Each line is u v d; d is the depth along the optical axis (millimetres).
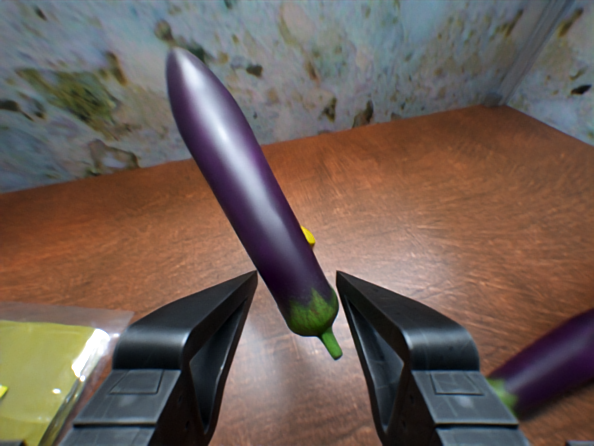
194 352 70
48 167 452
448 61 531
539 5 499
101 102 401
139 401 56
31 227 401
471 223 379
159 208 422
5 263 355
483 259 336
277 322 287
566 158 482
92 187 466
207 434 82
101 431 52
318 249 355
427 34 475
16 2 300
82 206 431
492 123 583
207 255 354
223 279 327
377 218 392
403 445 69
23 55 335
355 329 109
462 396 58
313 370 254
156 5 336
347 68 477
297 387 244
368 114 572
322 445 215
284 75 453
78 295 318
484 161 484
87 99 392
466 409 55
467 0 450
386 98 554
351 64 474
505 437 51
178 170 494
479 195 420
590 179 439
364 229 377
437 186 439
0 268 350
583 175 447
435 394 58
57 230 395
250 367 257
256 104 477
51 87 369
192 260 349
